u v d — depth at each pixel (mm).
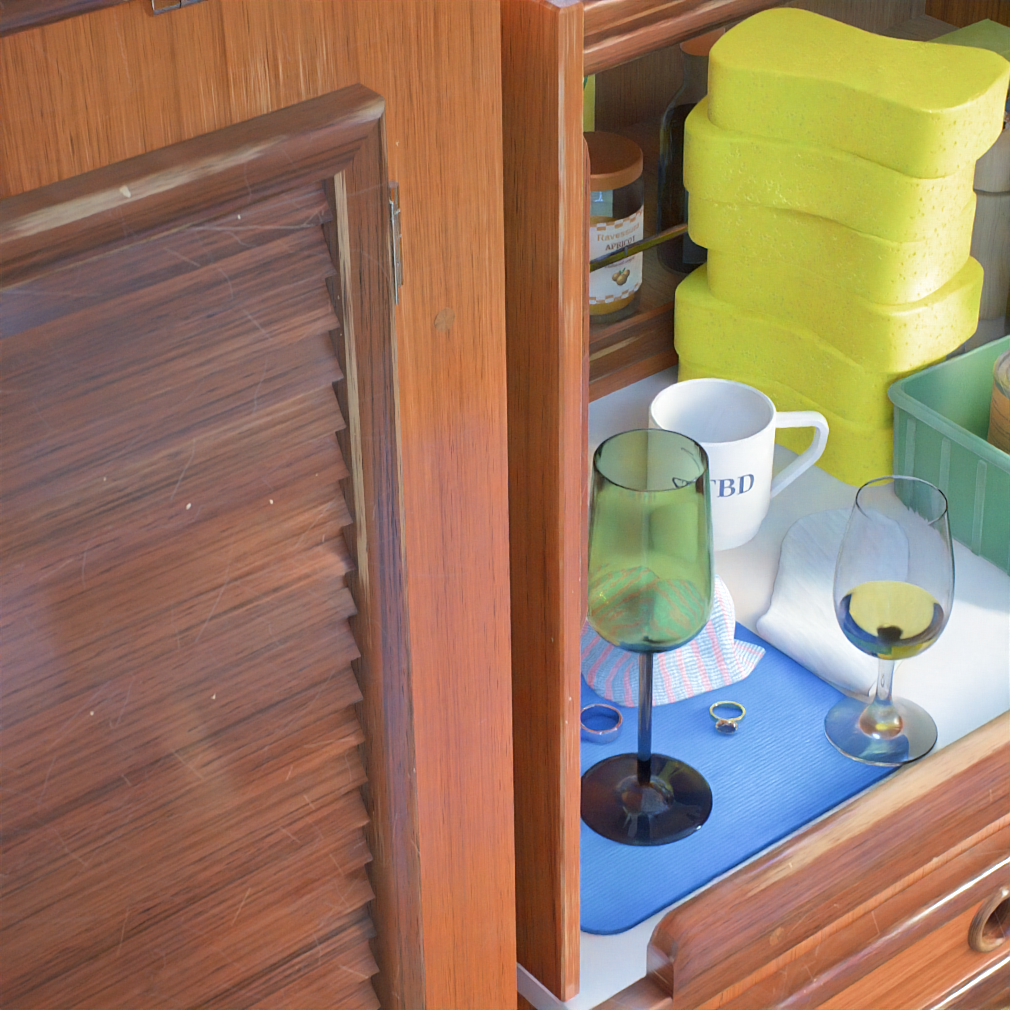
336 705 970
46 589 848
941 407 1523
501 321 954
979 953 1380
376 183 853
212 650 917
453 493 980
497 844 1104
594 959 1201
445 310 931
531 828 1136
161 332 828
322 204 851
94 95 786
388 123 871
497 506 1001
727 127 1478
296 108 835
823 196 1470
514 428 1017
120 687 896
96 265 804
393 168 882
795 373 1553
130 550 866
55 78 774
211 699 928
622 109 1950
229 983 1012
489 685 1049
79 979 953
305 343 882
